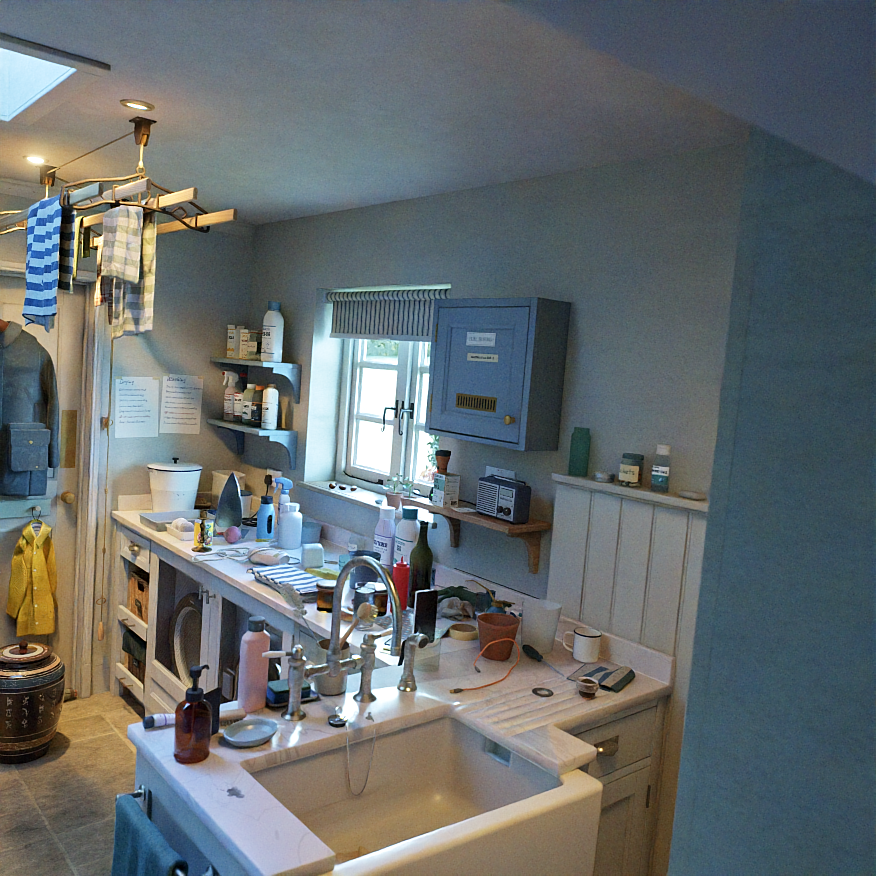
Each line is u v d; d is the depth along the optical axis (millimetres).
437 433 2875
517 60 1716
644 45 393
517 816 1580
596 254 2535
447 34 1609
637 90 1839
